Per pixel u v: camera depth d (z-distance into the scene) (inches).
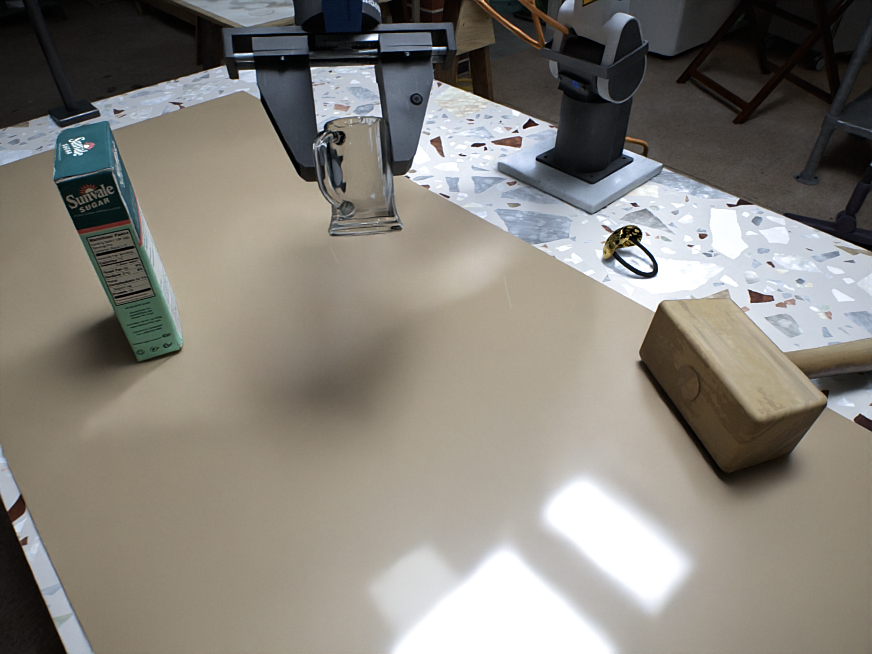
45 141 33.43
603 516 15.66
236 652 13.22
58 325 21.50
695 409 17.04
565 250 24.84
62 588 14.42
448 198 28.06
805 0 125.49
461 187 28.82
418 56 15.26
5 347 20.66
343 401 18.70
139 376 19.57
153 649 13.27
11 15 169.31
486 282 23.10
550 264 23.93
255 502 16.07
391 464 16.95
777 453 16.46
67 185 15.61
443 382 19.26
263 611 13.90
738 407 15.35
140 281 18.18
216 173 29.94
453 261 24.14
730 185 90.06
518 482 16.46
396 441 17.54
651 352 18.86
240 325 21.40
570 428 17.83
